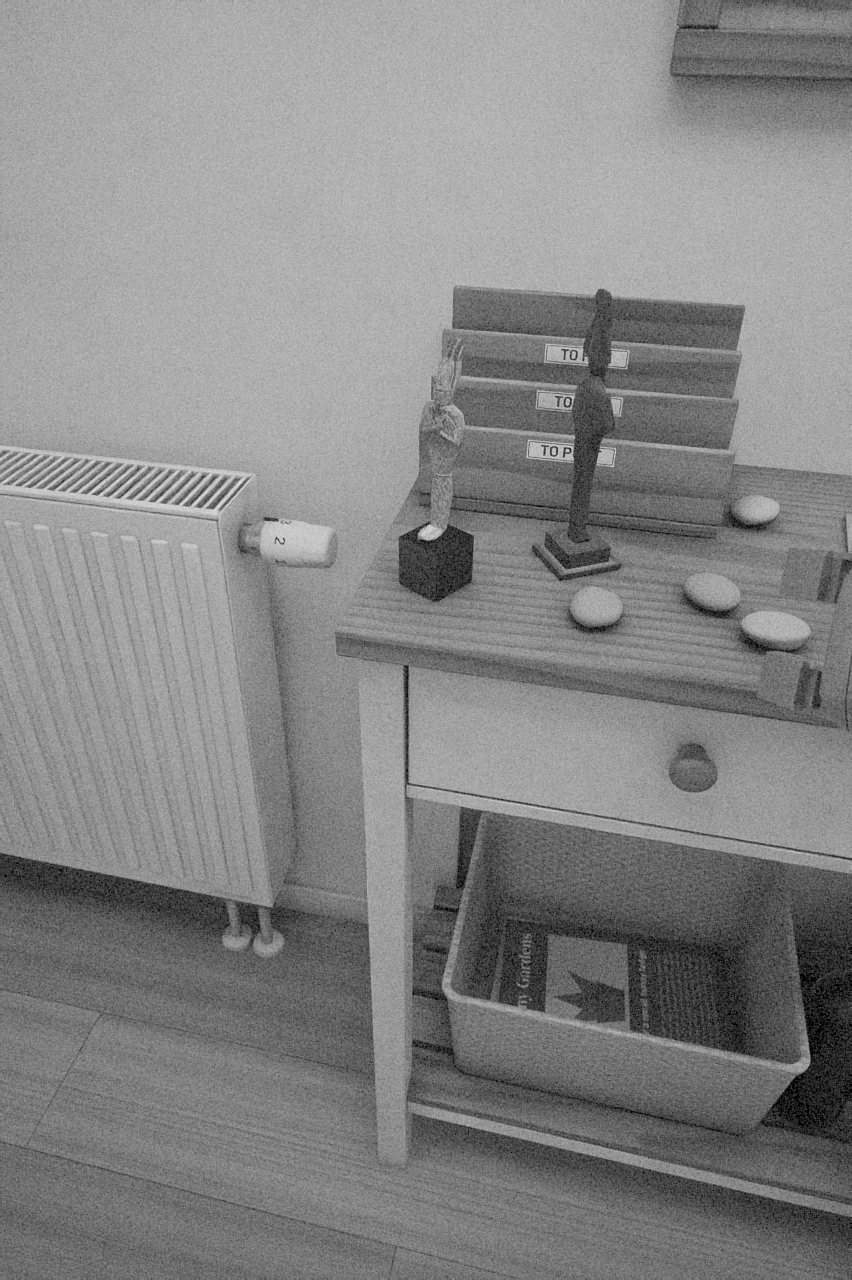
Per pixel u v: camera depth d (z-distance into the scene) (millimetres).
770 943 1023
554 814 688
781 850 658
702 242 746
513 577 669
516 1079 996
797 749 602
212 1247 1023
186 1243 1026
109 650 999
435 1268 1008
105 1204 1059
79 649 1005
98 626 977
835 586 440
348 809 1256
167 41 749
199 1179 1082
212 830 1140
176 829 1161
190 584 913
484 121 730
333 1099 1163
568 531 680
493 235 779
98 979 1302
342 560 1013
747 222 730
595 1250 1025
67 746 1113
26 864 1475
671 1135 966
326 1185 1078
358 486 953
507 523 739
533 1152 1112
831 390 790
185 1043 1224
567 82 702
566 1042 919
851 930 1171
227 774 1071
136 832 1185
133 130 796
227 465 975
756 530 734
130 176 820
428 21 700
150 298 884
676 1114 964
